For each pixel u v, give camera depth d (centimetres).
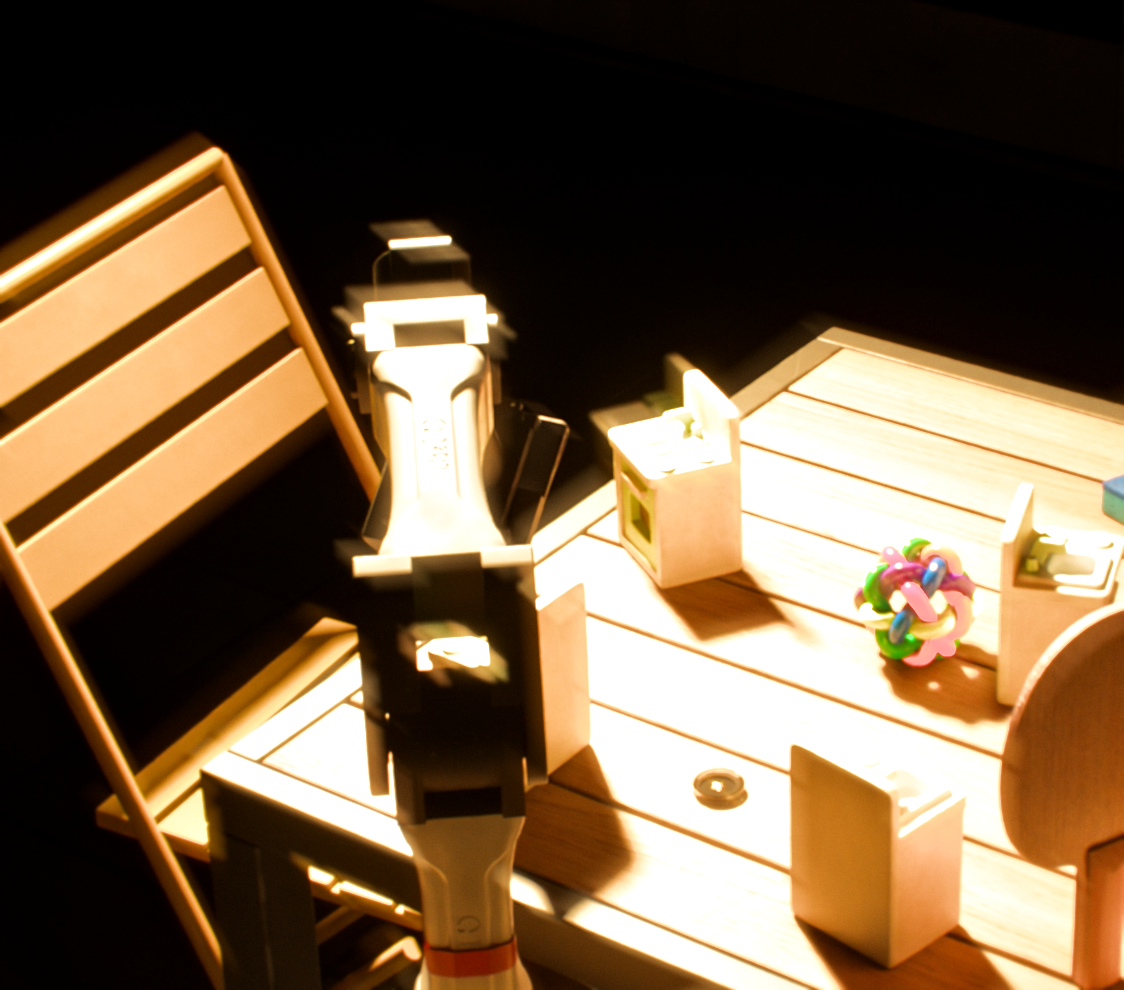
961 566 217.8
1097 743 179.5
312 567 381.5
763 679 219.2
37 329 249.1
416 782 157.3
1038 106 478.2
